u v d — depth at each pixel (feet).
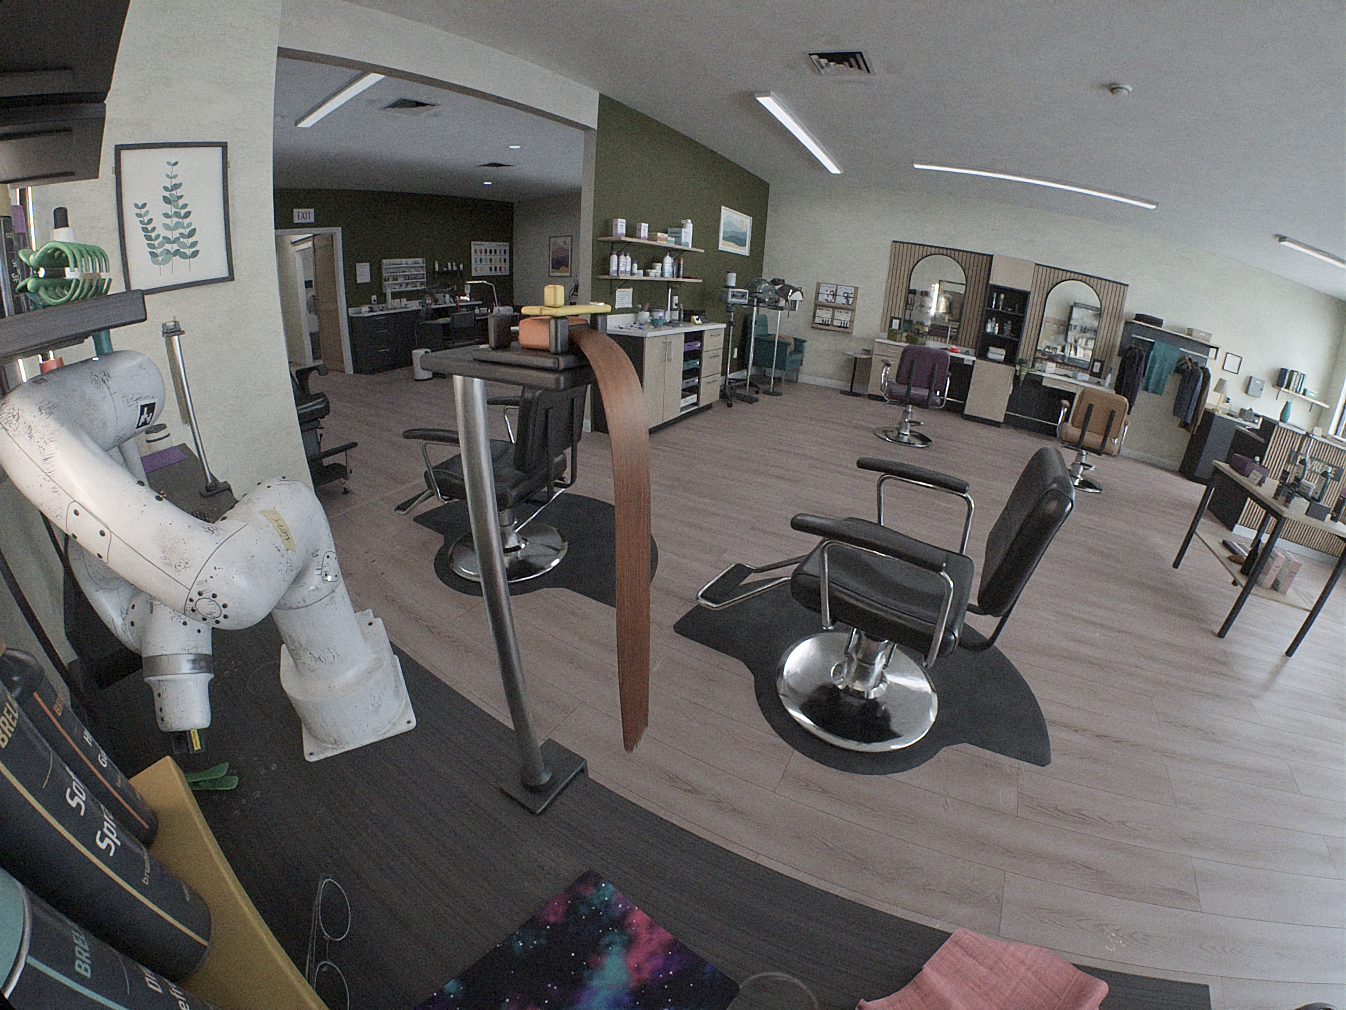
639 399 0.723
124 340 3.767
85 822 0.284
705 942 0.968
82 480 0.606
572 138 13.593
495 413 14.814
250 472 5.843
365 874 0.987
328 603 1.259
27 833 0.198
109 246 3.234
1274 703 4.318
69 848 0.244
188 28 2.839
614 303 12.823
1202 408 12.961
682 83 9.108
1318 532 8.307
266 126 4.405
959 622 3.873
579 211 24.416
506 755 1.459
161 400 0.968
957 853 3.413
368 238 19.247
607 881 1.109
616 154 10.981
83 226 2.856
